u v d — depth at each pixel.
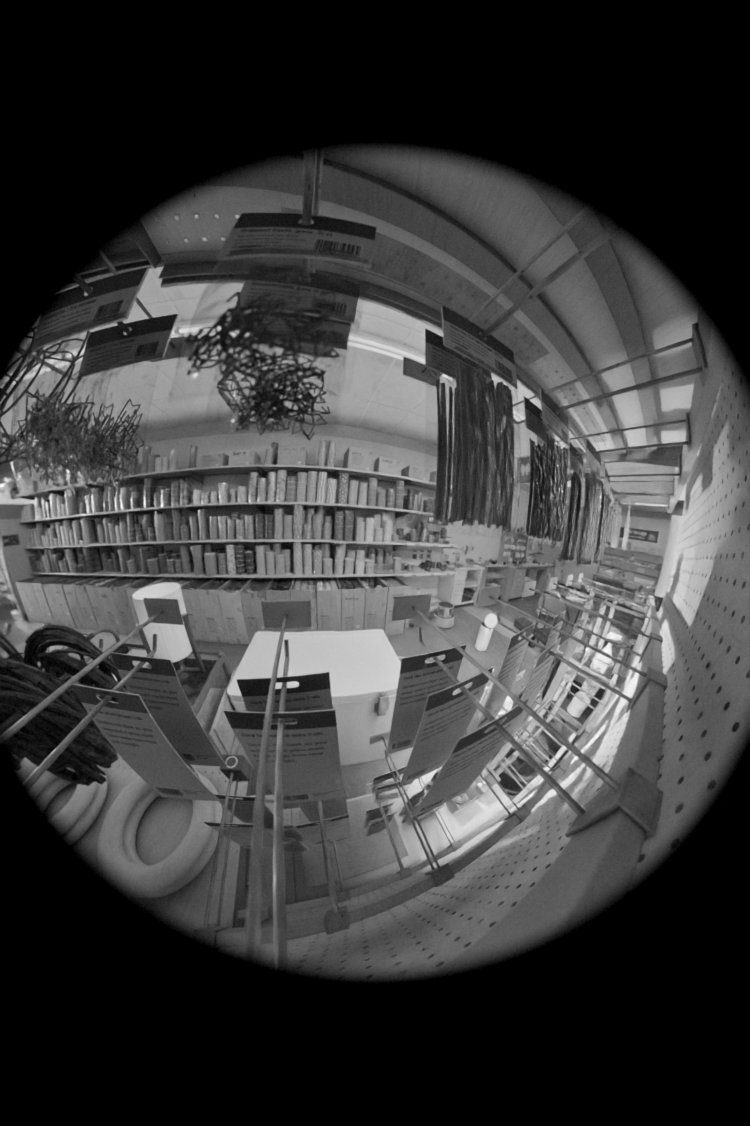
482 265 0.073
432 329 0.850
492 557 4.363
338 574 2.684
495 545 4.314
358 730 0.840
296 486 2.376
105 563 1.485
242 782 0.300
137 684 0.095
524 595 0.322
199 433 1.996
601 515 0.234
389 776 0.242
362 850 0.317
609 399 0.187
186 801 0.189
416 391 1.705
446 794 0.119
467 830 0.431
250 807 0.157
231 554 2.177
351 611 2.458
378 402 2.015
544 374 0.221
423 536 3.139
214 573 2.116
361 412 2.290
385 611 2.625
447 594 3.653
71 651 0.078
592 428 0.301
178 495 1.763
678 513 0.183
